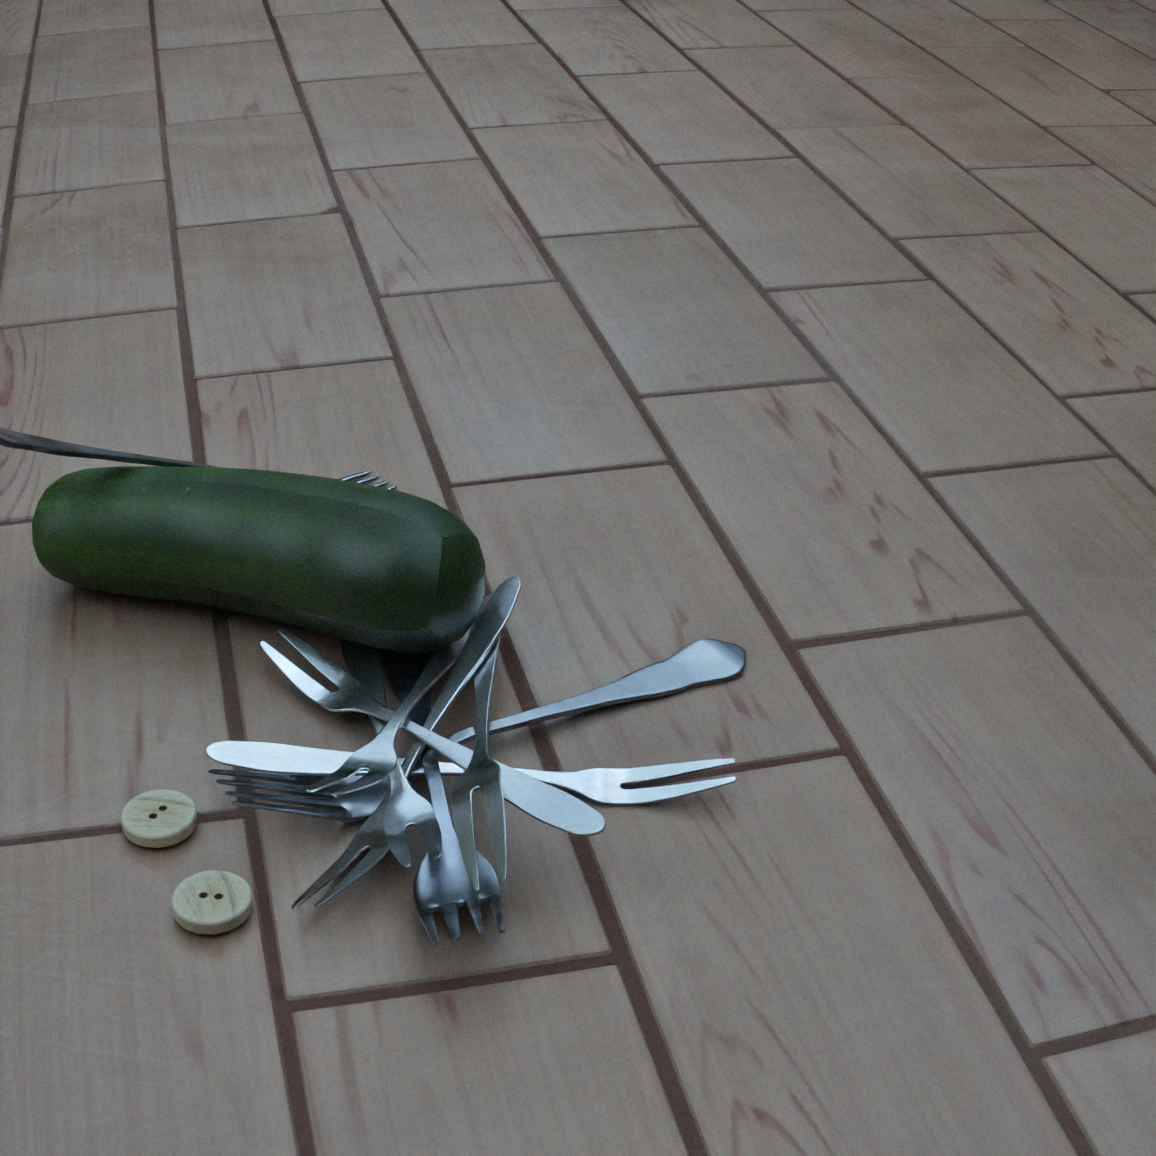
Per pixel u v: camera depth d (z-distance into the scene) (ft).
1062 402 2.221
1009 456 2.084
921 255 2.632
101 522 1.730
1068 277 2.575
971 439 2.120
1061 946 1.377
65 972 1.347
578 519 1.949
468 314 2.421
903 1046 1.288
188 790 1.546
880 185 2.900
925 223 2.751
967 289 2.523
